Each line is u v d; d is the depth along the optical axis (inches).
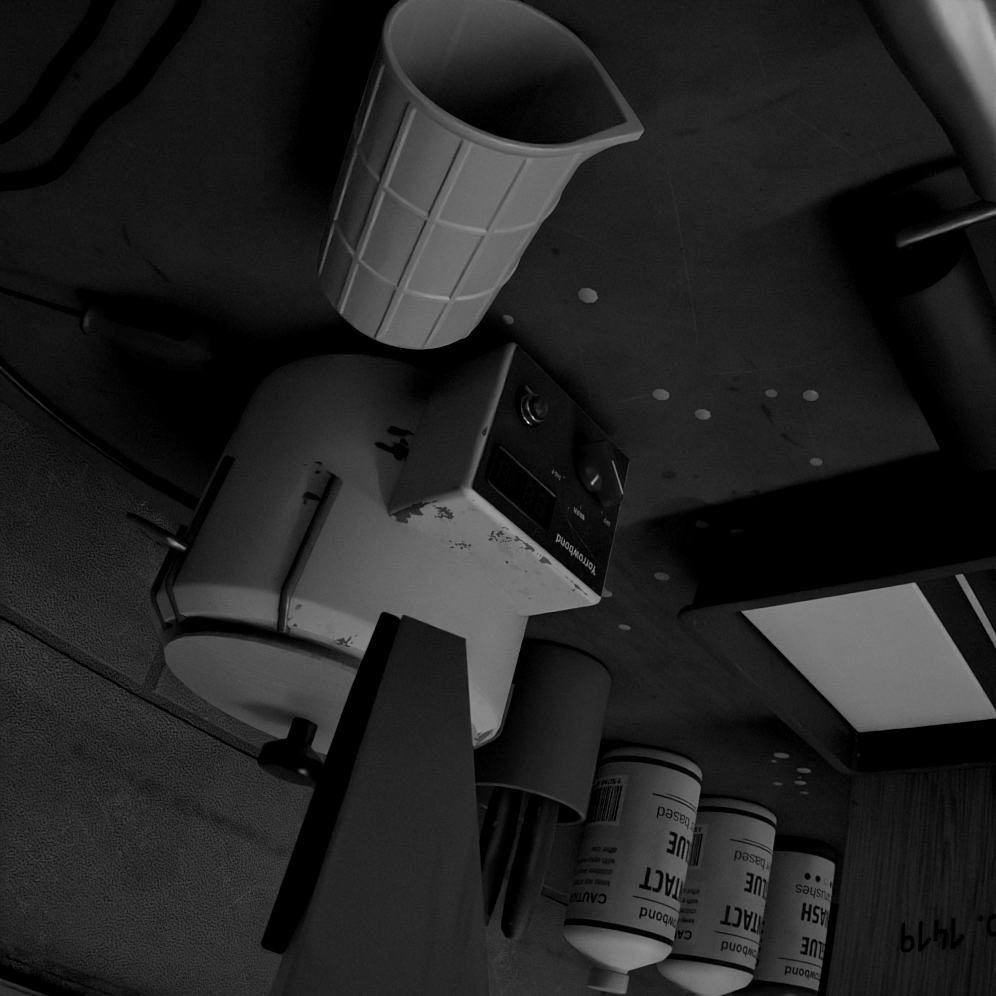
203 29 11.61
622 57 10.64
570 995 34.36
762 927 34.52
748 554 18.13
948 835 22.26
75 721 22.73
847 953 22.28
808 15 9.45
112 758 23.27
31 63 12.62
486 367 14.85
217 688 15.86
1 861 20.31
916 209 11.23
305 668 13.88
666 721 28.46
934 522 15.44
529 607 15.81
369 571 13.90
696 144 11.44
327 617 13.47
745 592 17.54
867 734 23.54
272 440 15.43
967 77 6.74
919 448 15.09
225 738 26.01
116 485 25.07
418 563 14.31
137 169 14.21
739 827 32.65
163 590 14.78
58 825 21.69
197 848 24.50
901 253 10.85
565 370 15.93
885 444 15.26
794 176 11.41
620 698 27.76
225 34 11.62
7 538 22.36
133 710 24.06
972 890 20.90
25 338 19.34
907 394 14.12
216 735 25.81
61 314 18.23
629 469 17.87
